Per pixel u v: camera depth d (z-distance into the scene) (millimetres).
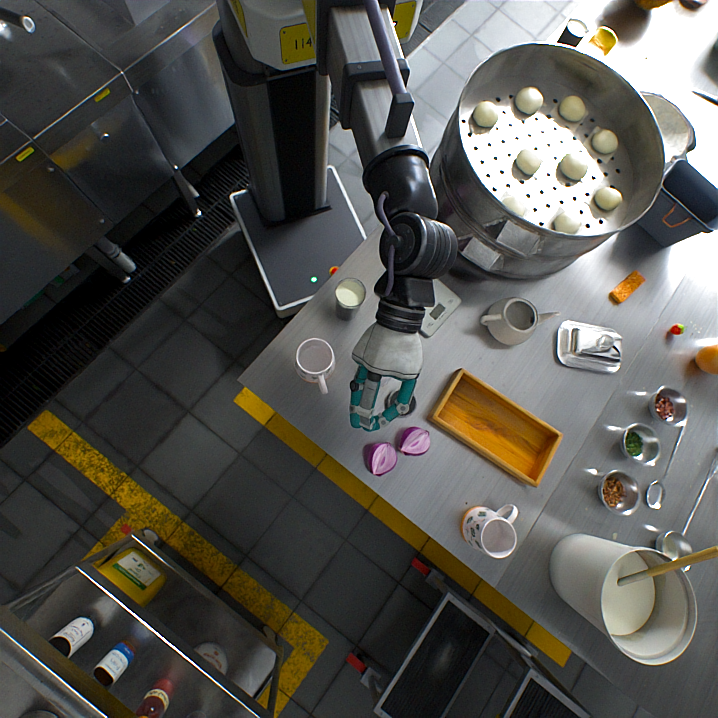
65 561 1434
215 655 1247
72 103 947
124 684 991
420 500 881
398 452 895
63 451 1504
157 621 1037
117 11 1082
